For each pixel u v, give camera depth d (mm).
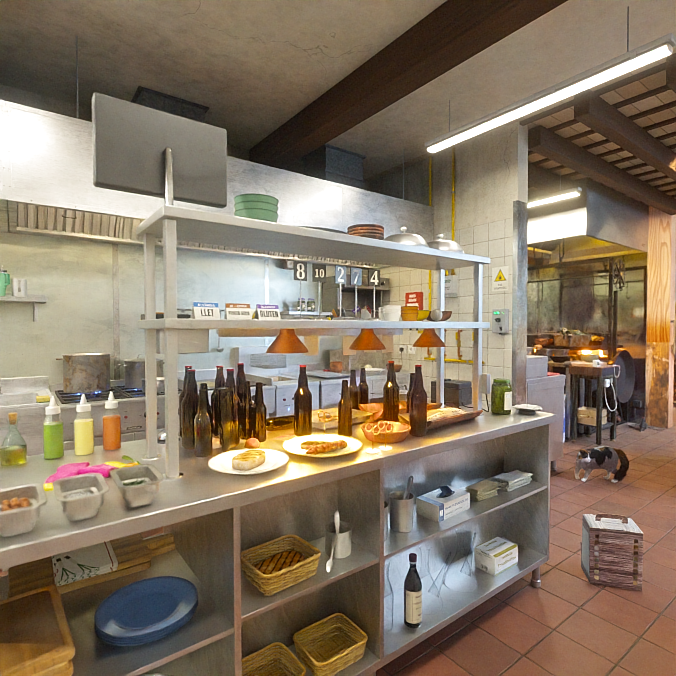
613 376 5040
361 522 1591
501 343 3619
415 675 1666
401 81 2485
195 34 2434
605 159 4258
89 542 955
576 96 3009
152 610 1221
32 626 1080
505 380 2194
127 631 1121
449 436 1760
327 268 4581
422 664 1720
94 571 1365
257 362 3816
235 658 1192
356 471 1414
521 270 3531
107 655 1090
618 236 5282
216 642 1301
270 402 3327
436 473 2065
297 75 2835
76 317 3216
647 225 5849
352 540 1636
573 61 2686
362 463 1429
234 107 3245
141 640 1102
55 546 917
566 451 4680
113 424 1562
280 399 3379
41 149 2286
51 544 913
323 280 1651
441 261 2073
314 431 1849
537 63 2707
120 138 1206
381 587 1520
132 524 1008
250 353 3967
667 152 3888
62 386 3118
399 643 1603
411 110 3295
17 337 3005
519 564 2137
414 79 2465
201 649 1411
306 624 1633
